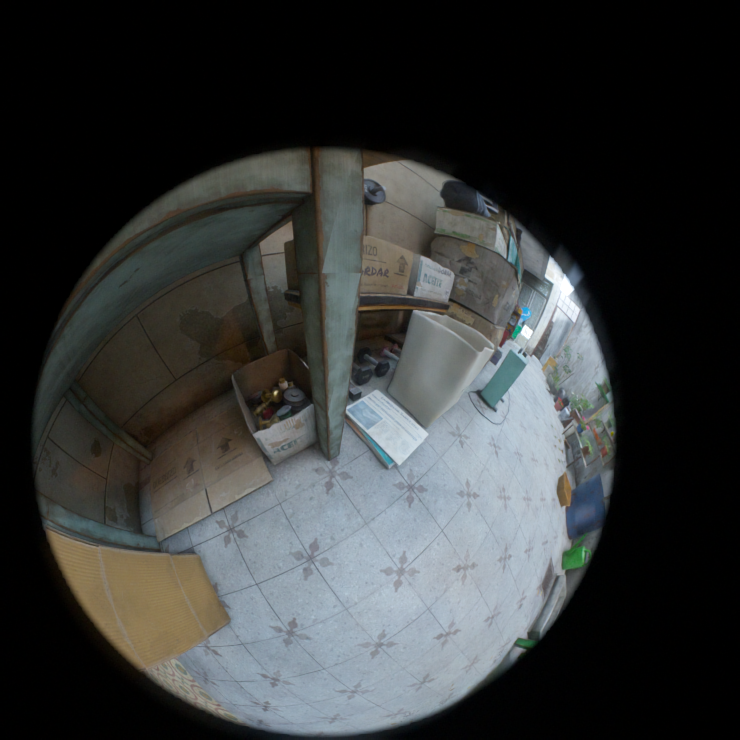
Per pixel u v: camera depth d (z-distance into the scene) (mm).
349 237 86
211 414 701
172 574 222
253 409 692
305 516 470
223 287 381
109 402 310
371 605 315
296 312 648
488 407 694
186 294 310
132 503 400
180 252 62
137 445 477
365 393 725
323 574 378
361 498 493
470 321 549
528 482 423
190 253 84
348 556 404
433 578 332
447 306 560
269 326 514
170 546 378
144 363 372
